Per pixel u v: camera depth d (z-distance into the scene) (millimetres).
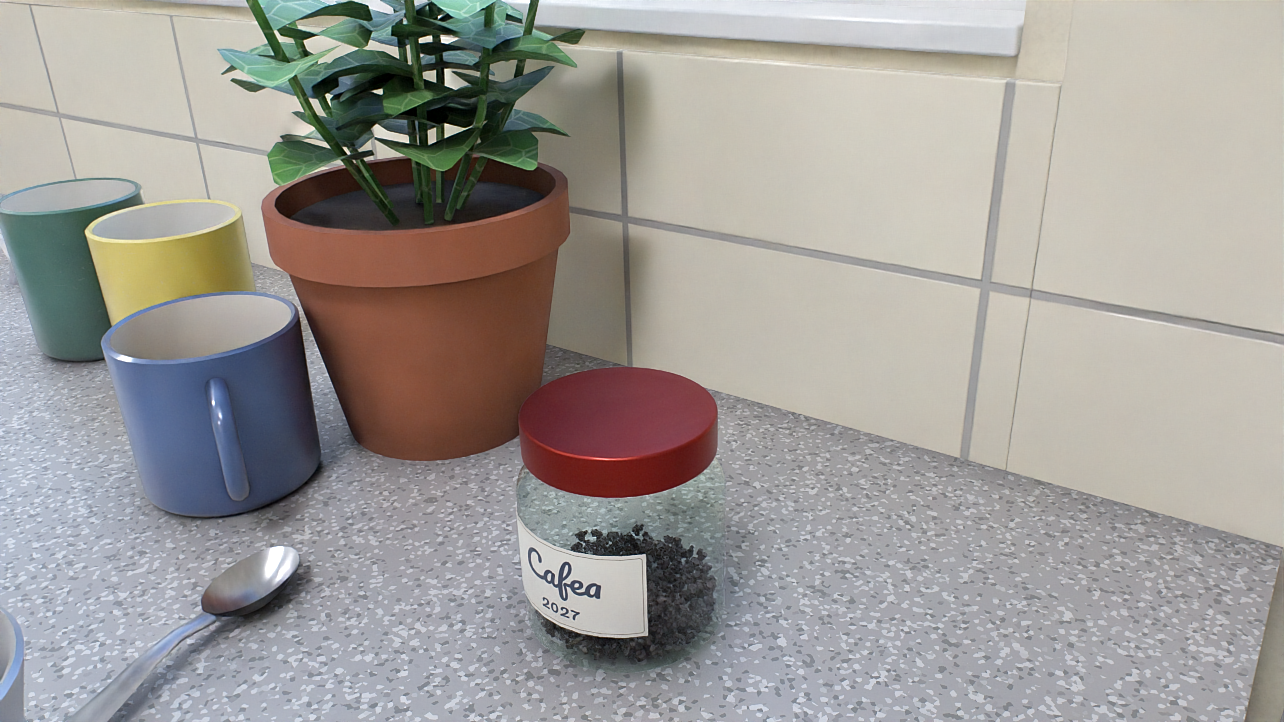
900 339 494
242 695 362
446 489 484
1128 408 443
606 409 361
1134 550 427
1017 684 358
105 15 785
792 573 419
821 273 506
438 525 456
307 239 446
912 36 441
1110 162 412
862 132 467
